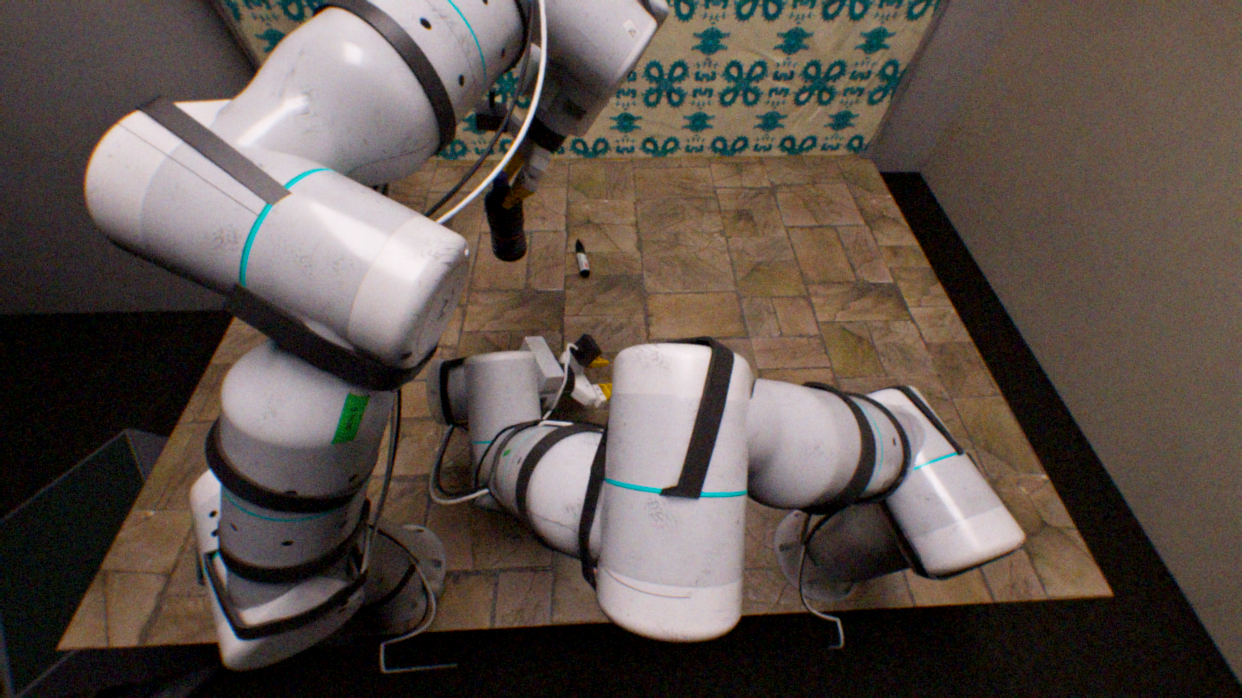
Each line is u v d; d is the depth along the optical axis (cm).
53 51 129.9
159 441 126.6
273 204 24.8
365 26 29.2
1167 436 166.7
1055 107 205.1
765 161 150.3
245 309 26.1
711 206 137.6
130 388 202.0
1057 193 205.2
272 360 29.5
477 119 61.0
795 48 124.3
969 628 156.6
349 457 33.0
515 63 44.1
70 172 161.3
